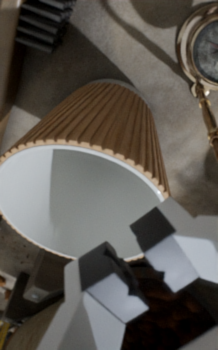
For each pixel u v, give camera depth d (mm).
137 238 62
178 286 62
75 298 55
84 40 174
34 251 412
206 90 184
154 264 58
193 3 144
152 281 326
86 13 160
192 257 56
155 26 160
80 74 193
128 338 458
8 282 561
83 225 185
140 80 190
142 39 168
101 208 195
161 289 343
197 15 147
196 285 353
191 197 268
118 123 124
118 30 166
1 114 198
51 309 294
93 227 184
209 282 370
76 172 211
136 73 186
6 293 599
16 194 155
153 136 146
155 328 408
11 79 181
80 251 171
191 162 236
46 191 183
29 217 164
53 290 254
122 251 163
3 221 362
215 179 245
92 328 52
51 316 255
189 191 262
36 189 174
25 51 185
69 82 199
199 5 145
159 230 60
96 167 222
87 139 102
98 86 168
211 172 240
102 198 201
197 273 61
